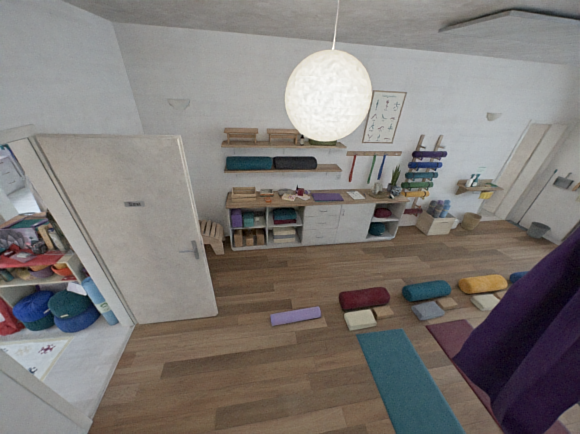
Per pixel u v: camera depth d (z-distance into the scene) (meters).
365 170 3.794
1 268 2.146
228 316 2.665
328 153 3.519
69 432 1.588
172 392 1.992
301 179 3.686
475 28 1.629
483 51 2.761
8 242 2.174
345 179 3.824
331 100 1.163
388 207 4.202
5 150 5.243
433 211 4.412
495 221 4.994
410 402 2.012
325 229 3.695
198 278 2.284
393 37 2.321
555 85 3.528
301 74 1.198
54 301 2.268
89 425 1.757
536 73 3.373
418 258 3.760
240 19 1.975
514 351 1.063
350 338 2.506
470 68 3.177
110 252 1.946
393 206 4.050
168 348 2.315
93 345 2.301
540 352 0.868
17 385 1.264
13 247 2.193
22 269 2.313
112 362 2.174
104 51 2.189
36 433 1.355
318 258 3.636
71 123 1.745
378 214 3.847
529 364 0.909
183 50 2.551
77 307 2.323
